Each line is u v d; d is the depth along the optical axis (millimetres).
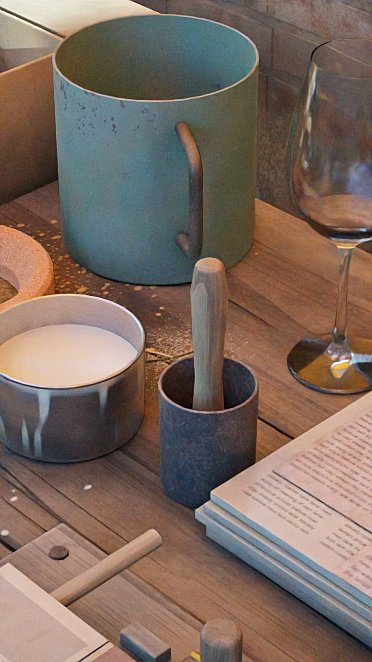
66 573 915
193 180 1091
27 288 1132
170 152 1127
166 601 897
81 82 1225
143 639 810
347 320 1153
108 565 869
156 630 878
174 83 1255
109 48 1229
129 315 1050
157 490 1000
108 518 978
